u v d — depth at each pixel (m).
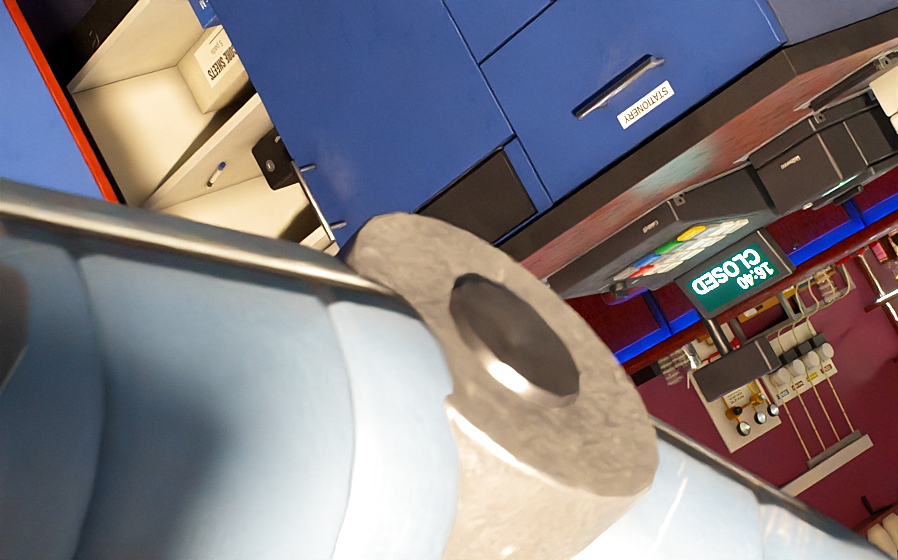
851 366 10.001
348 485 0.063
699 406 9.226
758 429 9.376
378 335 0.066
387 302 0.069
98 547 0.056
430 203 2.949
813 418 9.665
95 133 3.564
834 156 2.829
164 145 3.645
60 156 1.651
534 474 0.069
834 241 7.587
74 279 0.056
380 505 0.064
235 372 0.060
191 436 0.058
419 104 2.841
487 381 0.071
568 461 0.071
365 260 0.072
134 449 0.056
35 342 0.054
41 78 1.672
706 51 2.417
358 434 0.064
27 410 0.053
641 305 8.451
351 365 0.065
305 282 0.066
